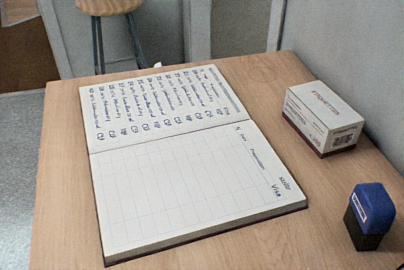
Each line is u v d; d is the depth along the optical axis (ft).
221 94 2.365
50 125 2.221
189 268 1.536
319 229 1.677
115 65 7.479
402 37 1.776
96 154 1.973
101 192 1.770
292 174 1.926
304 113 2.041
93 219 1.718
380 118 2.032
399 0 1.754
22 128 6.694
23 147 6.324
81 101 2.312
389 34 1.856
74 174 1.927
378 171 1.941
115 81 2.484
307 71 2.667
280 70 2.677
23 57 8.569
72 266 1.544
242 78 2.600
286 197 1.747
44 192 1.838
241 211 1.687
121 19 6.908
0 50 8.814
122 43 7.216
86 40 6.996
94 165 1.902
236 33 7.708
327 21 2.372
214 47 7.789
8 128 6.694
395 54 1.840
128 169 1.881
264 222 1.705
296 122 2.144
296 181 1.890
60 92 2.475
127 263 1.554
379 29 1.920
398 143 1.927
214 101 2.310
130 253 1.557
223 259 1.567
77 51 7.090
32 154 6.197
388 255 1.580
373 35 1.972
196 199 1.738
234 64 2.739
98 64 6.962
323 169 1.952
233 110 2.242
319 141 1.972
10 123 6.799
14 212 5.317
